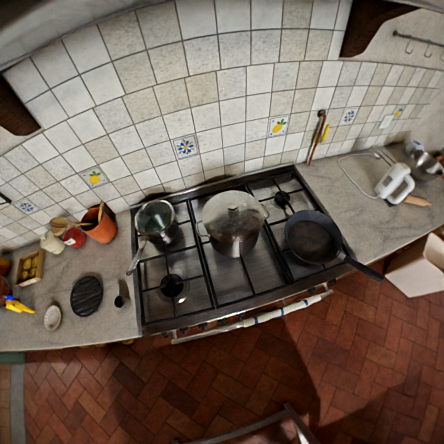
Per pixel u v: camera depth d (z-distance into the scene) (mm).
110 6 180
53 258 820
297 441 850
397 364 954
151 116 550
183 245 807
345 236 674
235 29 380
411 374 884
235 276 706
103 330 616
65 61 340
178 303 681
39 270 767
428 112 725
